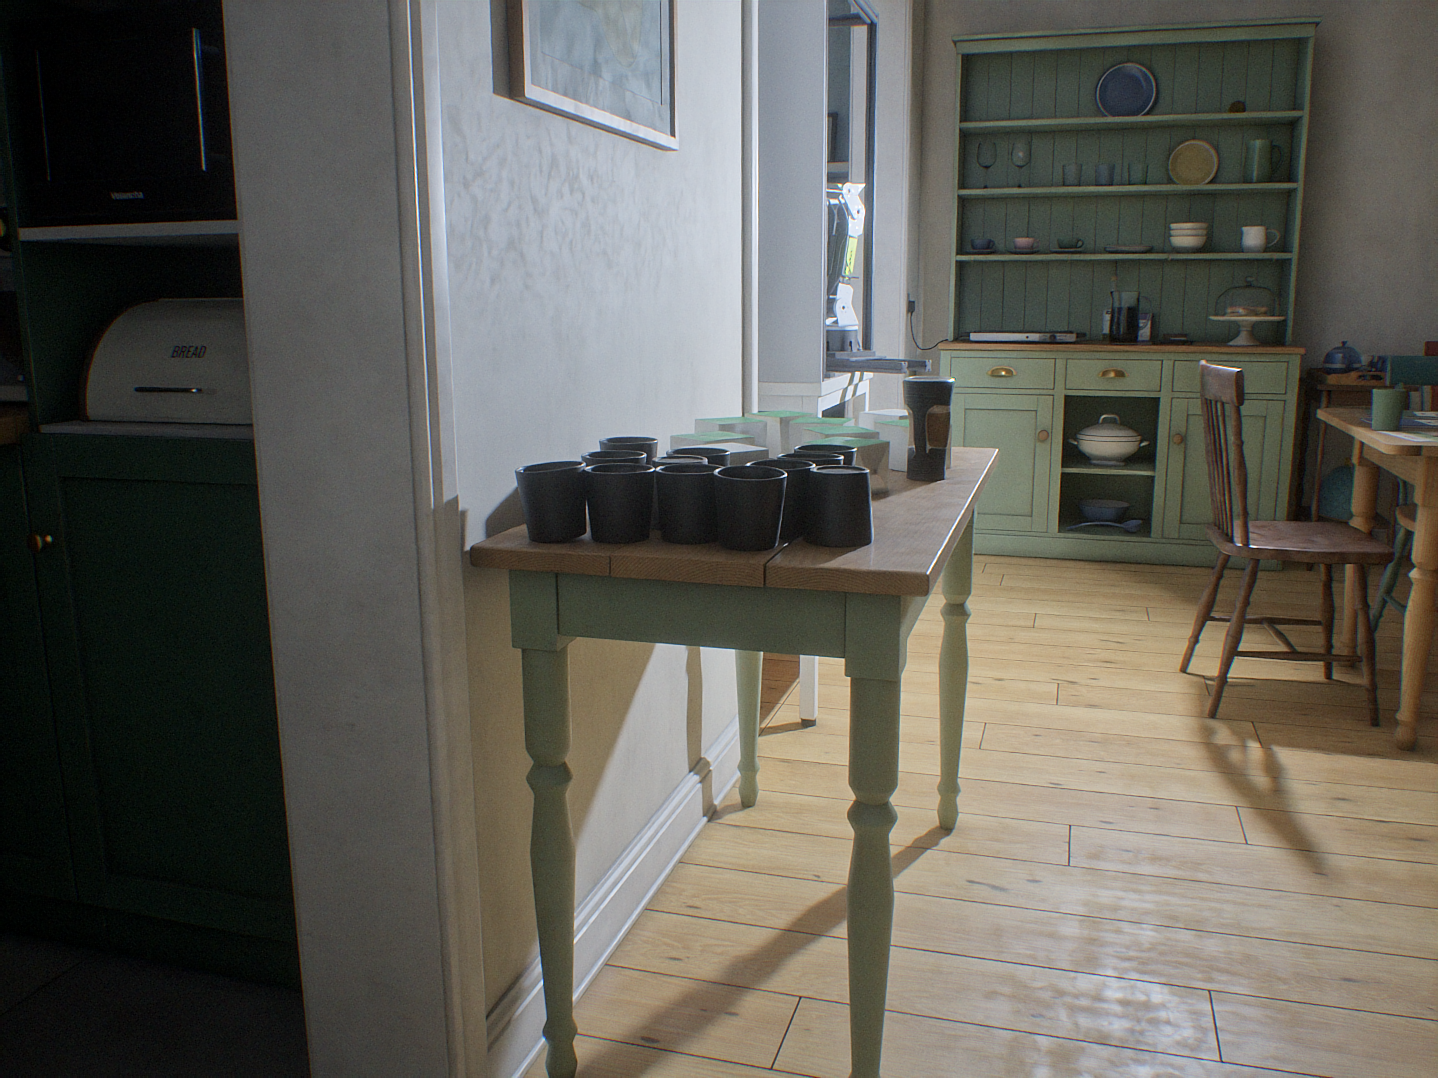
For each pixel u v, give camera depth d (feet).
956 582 7.646
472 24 4.690
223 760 5.831
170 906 6.084
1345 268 15.941
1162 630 12.771
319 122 4.271
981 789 8.696
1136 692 10.786
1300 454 16.323
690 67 7.245
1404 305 15.821
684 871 7.478
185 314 6.009
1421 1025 5.798
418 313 4.343
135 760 5.998
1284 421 15.098
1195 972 6.302
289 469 4.593
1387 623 12.973
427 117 4.290
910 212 16.485
